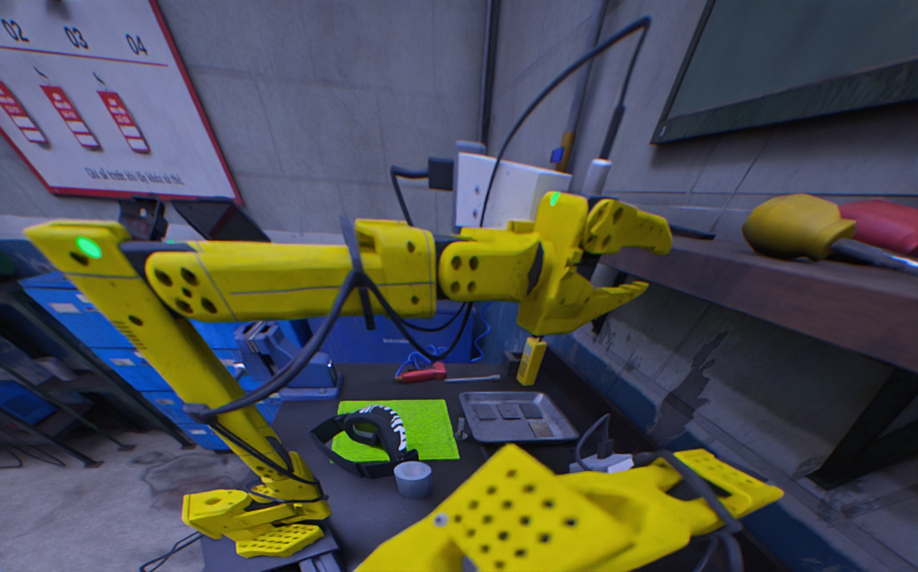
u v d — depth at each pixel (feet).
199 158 3.118
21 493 4.850
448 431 1.737
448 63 2.780
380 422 1.341
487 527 0.243
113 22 2.443
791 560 0.981
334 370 1.932
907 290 0.436
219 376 0.500
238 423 0.542
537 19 2.024
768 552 1.007
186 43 2.569
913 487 0.720
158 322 0.393
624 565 0.267
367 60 2.725
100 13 2.406
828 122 0.783
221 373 0.520
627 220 0.465
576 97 1.604
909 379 0.516
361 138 3.124
